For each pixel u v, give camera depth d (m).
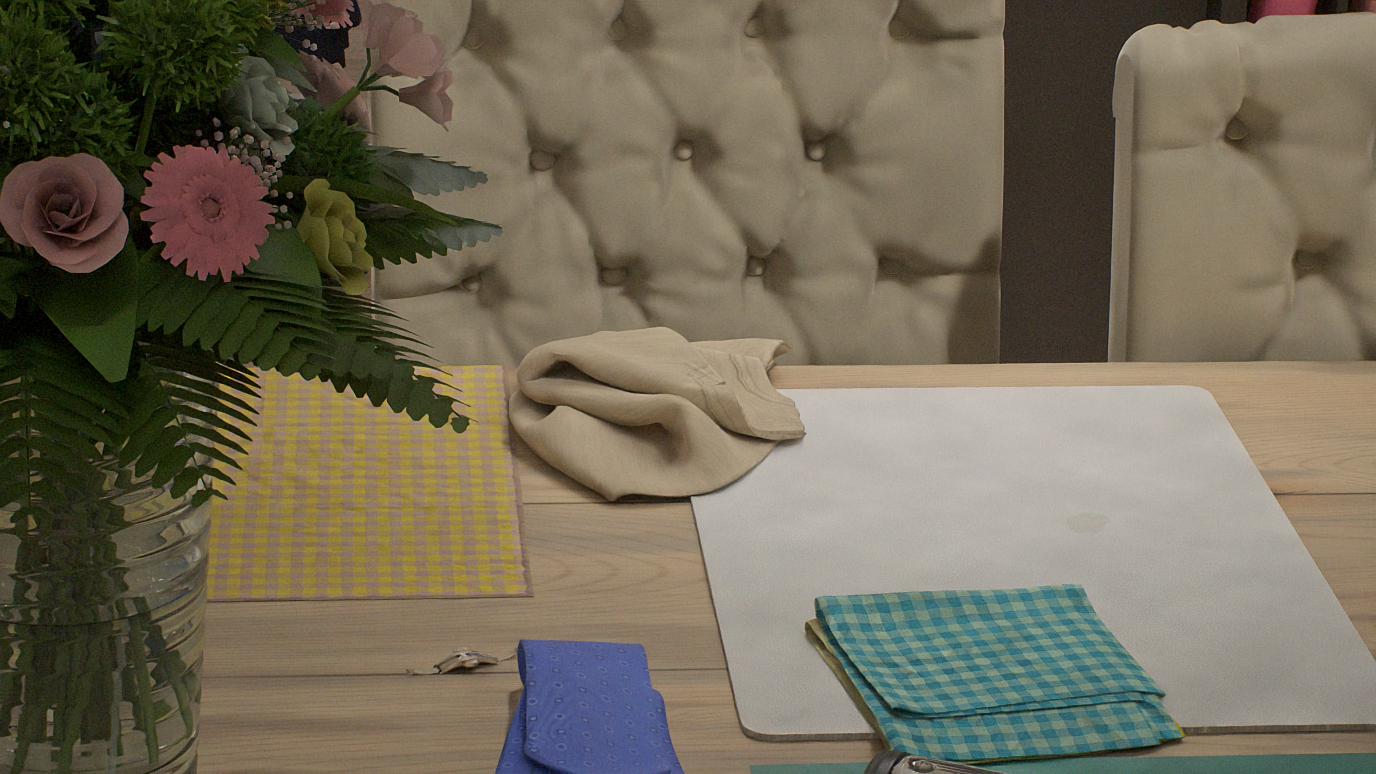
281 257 1.667
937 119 2.762
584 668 1.950
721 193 2.763
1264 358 2.563
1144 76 2.508
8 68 1.571
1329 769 1.925
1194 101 2.508
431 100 1.734
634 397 2.310
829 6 2.737
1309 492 2.292
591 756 1.875
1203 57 2.507
